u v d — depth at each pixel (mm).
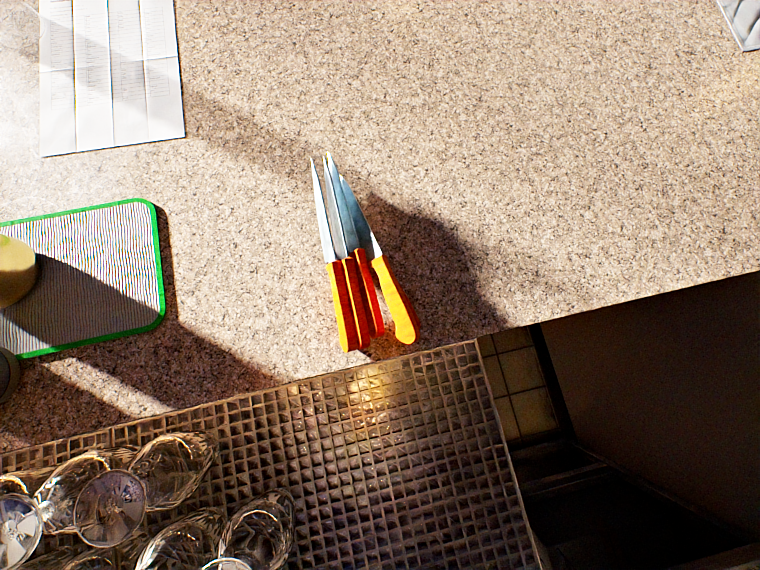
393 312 364
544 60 481
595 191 441
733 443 689
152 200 421
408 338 352
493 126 457
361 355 389
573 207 435
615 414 1032
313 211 424
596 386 1094
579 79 476
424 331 397
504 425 1387
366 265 386
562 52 484
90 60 458
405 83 466
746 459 671
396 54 476
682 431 804
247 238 414
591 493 1022
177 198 422
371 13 489
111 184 424
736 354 643
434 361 498
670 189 445
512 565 447
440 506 470
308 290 403
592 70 479
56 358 379
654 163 452
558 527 908
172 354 384
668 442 853
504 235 425
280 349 388
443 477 477
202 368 381
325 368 385
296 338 391
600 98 470
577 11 500
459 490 474
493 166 444
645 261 423
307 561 452
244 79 460
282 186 430
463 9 495
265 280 404
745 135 464
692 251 428
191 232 414
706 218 437
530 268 417
